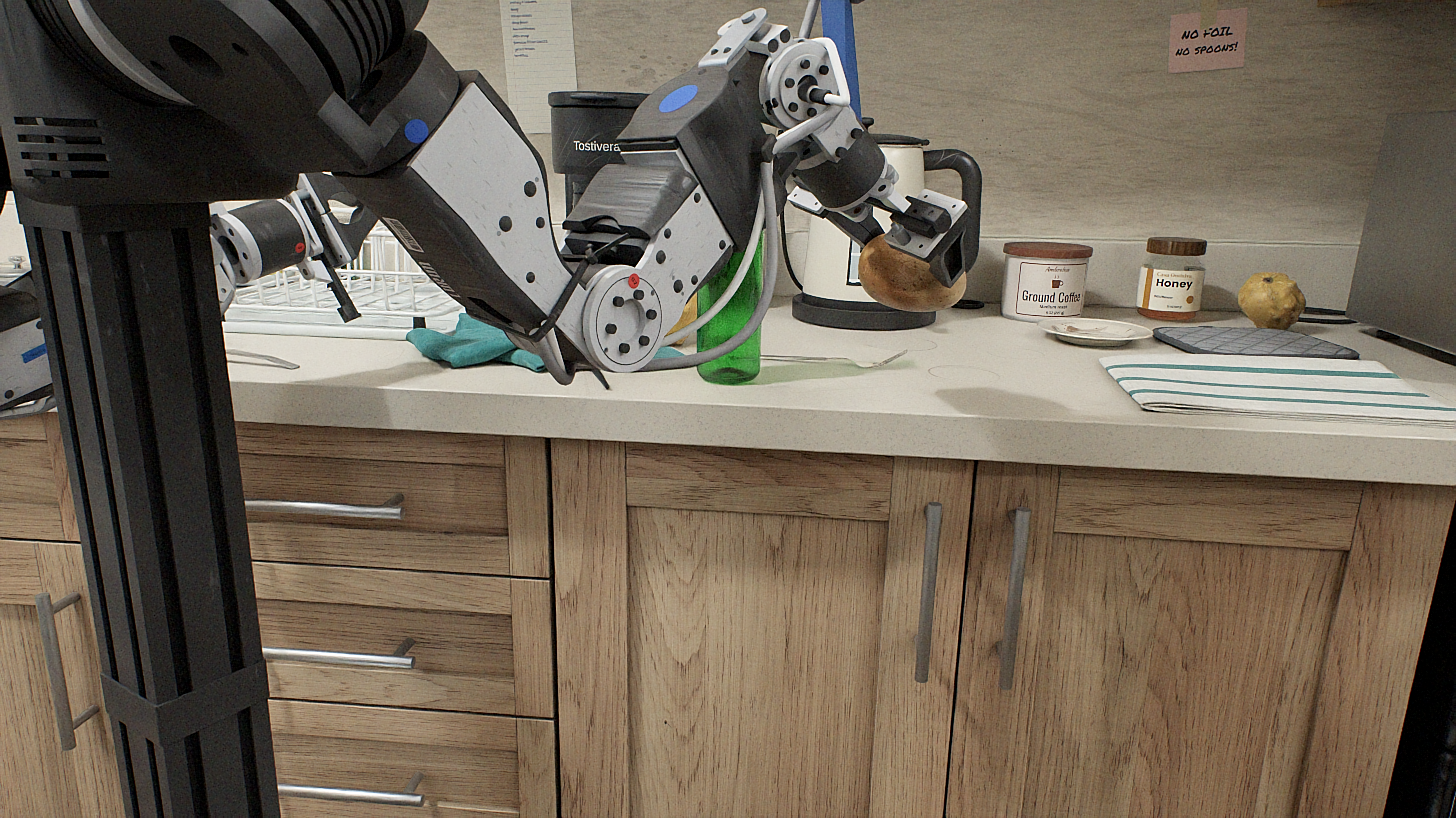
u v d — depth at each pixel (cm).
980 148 133.2
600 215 55.6
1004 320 123.9
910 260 74.0
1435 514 82.2
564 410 84.3
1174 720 90.7
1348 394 86.6
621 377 90.8
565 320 50.5
